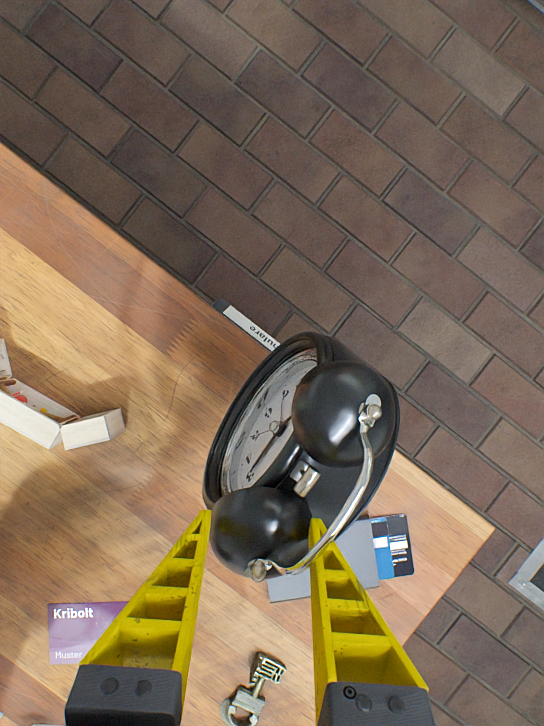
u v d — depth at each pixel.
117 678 0.154
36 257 0.457
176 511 0.466
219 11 1.388
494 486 1.436
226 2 1.382
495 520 1.442
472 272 1.419
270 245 1.405
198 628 0.470
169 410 0.463
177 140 1.392
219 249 1.409
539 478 1.437
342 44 1.391
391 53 1.394
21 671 0.469
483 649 1.450
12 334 0.459
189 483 0.466
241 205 1.402
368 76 1.396
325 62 1.392
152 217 1.397
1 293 0.458
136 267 0.459
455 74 1.398
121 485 0.465
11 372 0.460
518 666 1.453
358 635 0.175
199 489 0.466
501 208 1.412
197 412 0.464
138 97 1.387
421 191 1.407
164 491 0.466
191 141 1.393
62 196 0.456
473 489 1.435
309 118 1.396
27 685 0.469
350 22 1.389
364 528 0.460
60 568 0.466
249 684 0.473
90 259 0.458
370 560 0.461
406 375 1.422
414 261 1.413
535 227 1.421
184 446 0.465
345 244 1.413
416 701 0.155
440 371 1.423
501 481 1.436
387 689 0.158
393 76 1.396
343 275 1.411
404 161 1.410
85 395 0.462
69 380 0.461
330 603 0.186
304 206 1.403
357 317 1.415
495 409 1.435
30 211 0.456
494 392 1.428
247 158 1.397
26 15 1.376
